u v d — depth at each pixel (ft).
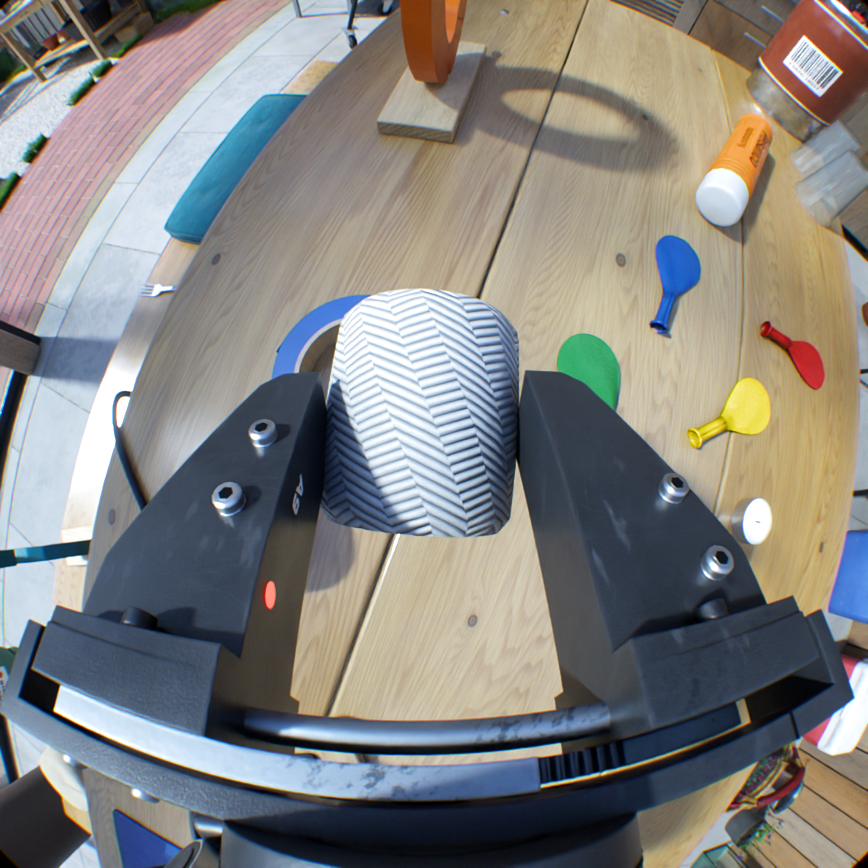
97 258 3.595
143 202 3.699
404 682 0.796
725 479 0.872
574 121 1.006
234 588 0.178
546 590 0.263
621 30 1.134
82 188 3.760
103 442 1.808
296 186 0.945
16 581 3.037
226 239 0.921
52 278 3.560
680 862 0.683
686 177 0.995
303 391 0.304
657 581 0.183
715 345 0.916
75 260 3.594
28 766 2.527
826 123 0.897
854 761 1.852
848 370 0.932
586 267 0.930
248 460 0.247
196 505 0.217
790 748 2.387
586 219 0.950
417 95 0.935
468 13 1.101
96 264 3.584
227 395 0.868
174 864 0.318
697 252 0.953
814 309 0.954
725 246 0.963
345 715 0.780
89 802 0.655
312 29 4.217
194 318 0.891
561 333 0.904
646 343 0.908
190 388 0.868
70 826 1.775
